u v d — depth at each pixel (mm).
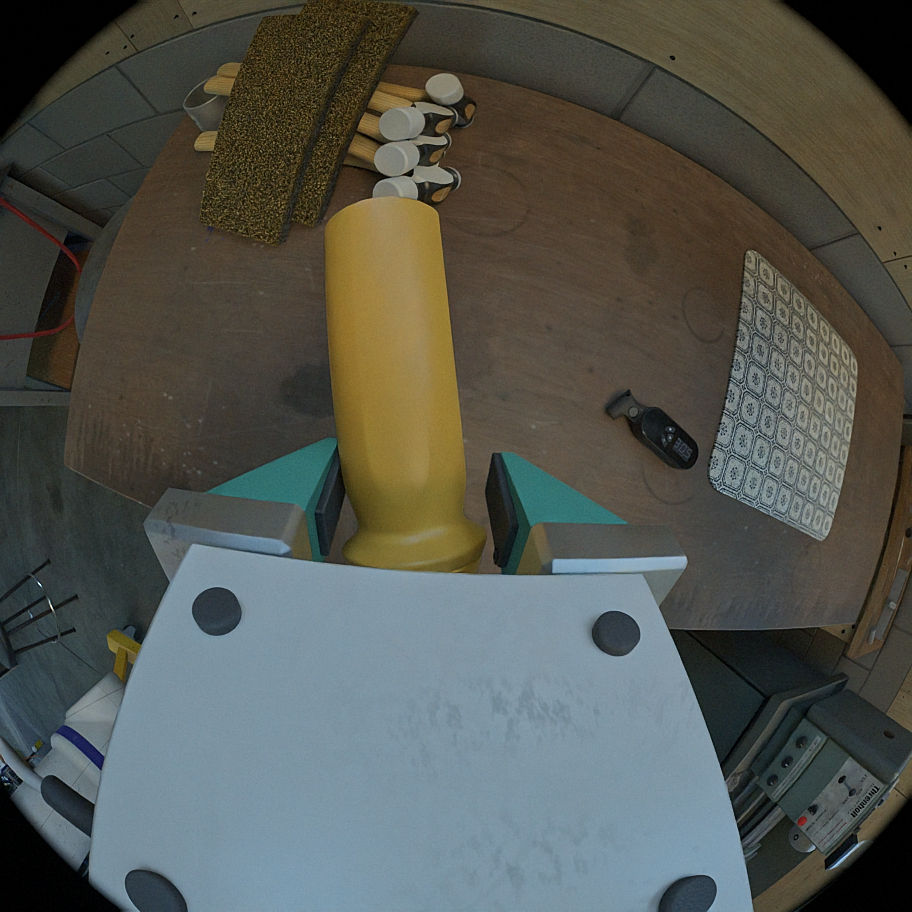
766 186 317
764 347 374
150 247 302
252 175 259
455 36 246
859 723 418
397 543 83
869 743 317
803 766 489
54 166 311
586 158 336
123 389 319
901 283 257
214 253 315
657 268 356
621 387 366
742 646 1091
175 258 309
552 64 269
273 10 166
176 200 298
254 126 223
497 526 89
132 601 1189
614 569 60
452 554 82
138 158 450
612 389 365
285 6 164
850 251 306
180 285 315
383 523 83
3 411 992
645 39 177
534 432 363
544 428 363
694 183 348
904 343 370
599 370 362
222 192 271
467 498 364
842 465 410
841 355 391
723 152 304
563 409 363
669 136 328
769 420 384
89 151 336
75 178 418
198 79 265
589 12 165
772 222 363
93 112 215
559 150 333
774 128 206
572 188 340
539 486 86
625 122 337
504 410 359
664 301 361
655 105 281
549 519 74
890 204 156
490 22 214
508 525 79
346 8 143
